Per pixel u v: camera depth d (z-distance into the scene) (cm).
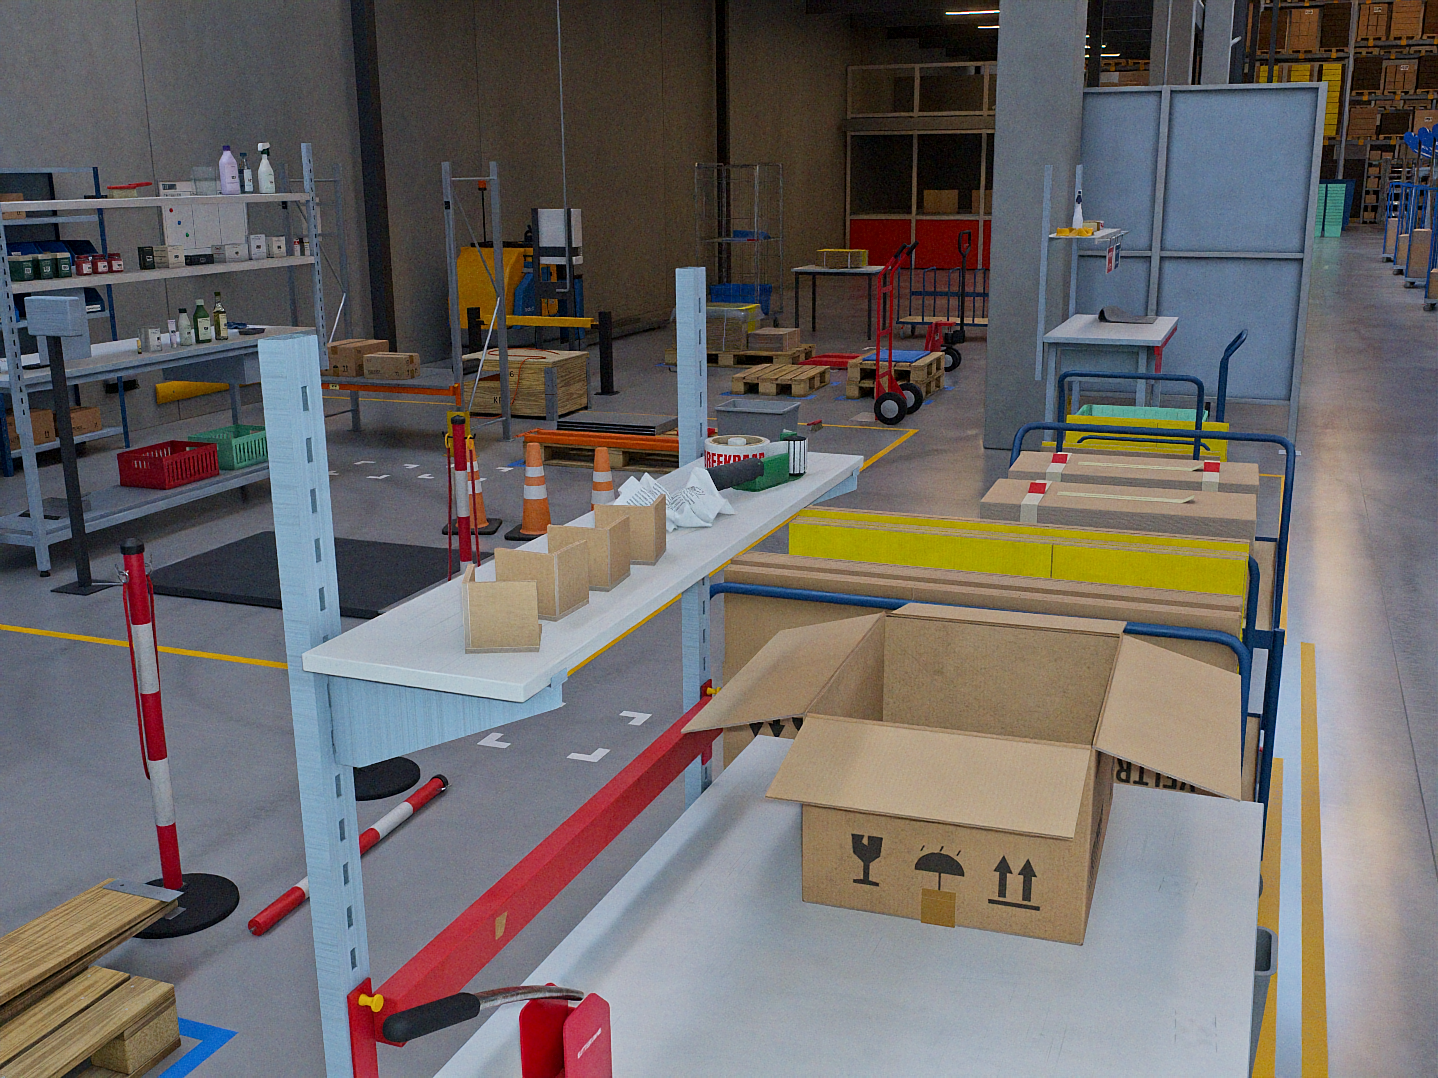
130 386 996.4
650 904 208.4
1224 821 233.1
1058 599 267.0
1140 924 201.7
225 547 676.7
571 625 145.4
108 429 937.2
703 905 208.0
